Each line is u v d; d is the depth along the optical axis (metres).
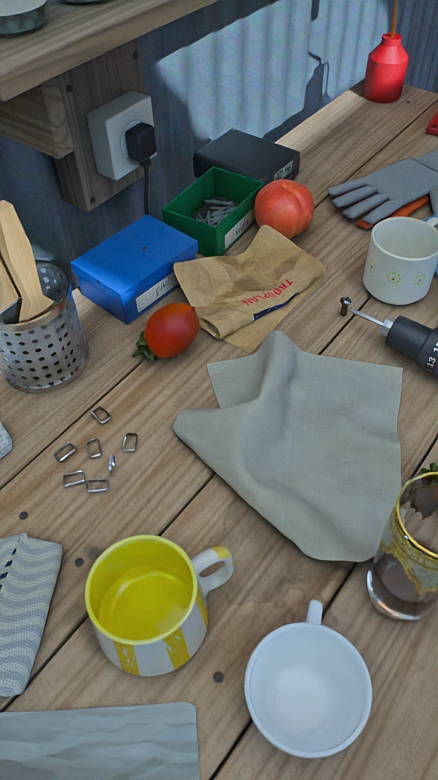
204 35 0.912
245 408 0.581
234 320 0.711
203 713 0.461
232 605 0.515
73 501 0.585
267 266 0.787
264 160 0.896
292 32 1.115
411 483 0.418
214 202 0.855
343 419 0.623
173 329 0.654
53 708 0.466
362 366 0.685
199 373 0.686
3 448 0.616
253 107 1.121
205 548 0.550
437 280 0.779
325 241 0.837
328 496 0.577
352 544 0.538
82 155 0.754
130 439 0.630
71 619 0.511
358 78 1.415
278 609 0.512
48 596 0.509
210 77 0.968
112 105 0.735
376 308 0.748
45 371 0.649
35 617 0.493
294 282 0.755
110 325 0.742
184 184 1.056
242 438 0.571
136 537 0.472
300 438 0.624
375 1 1.284
